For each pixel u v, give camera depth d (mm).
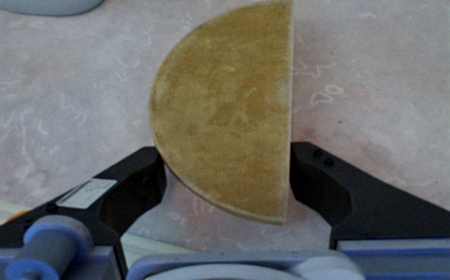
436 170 178
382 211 109
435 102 190
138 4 227
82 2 217
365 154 184
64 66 216
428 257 92
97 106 205
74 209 118
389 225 102
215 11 221
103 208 123
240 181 154
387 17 210
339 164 143
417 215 106
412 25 207
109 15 226
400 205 112
